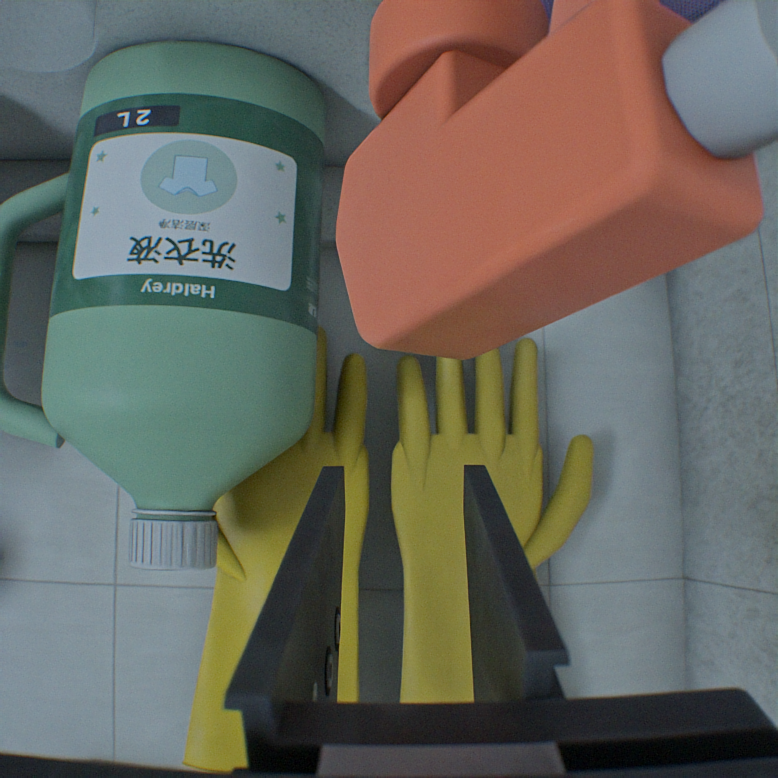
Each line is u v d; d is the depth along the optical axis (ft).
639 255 0.253
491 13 0.326
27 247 1.408
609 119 0.212
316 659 0.288
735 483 1.297
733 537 1.293
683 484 1.501
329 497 0.376
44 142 1.320
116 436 0.915
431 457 1.293
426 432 1.293
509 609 0.244
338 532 0.399
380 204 0.381
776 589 1.147
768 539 1.181
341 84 1.165
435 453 1.296
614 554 1.463
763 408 1.215
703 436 1.425
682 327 1.523
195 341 0.934
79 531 1.323
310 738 0.191
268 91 1.048
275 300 1.009
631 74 0.206
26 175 1.376
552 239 0.245
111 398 0.906
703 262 1.430
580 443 1.345
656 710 0.198
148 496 0.974
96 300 0.931
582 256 0.255
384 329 0.365
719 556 1.338
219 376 0.941
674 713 0.196
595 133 0.218
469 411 1.475
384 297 0.366
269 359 0.990
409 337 0.359
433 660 1.234
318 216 1.127
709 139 0.207
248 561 1.221
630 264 0.262
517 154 0.260
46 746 1.237
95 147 0.989
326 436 1.280
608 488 1.488
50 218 1.367
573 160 0.228
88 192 0.975
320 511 0.352
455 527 1.271
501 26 0.326
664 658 1.437
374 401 1.452
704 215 0.220
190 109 0.988
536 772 0.174
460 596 1.268
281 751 0.189
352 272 0.412
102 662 1.283
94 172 0.979
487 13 0.325
